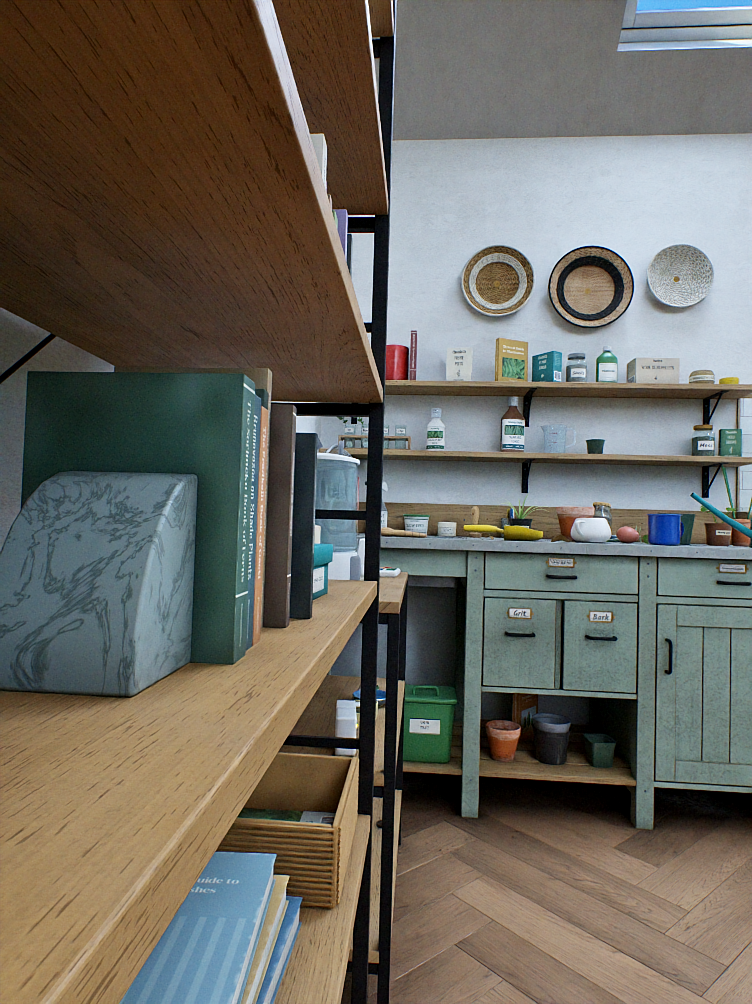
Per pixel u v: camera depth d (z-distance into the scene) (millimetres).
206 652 414
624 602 2041
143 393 425
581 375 2507
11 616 341
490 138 2717
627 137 2670
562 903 1588
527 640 2046
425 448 2688
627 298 2600
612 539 2354
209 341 714
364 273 2739
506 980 1313
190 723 293
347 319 622
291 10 642
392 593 1311
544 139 2698
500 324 2683
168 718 299
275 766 1012
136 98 302
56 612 340
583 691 2032
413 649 2659
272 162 352
